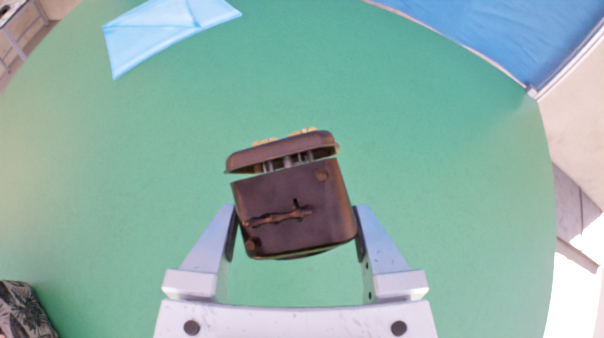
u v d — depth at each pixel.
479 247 0.346
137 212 0.313
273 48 0.446
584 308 0.988
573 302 1.010
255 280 0.302
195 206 0.327
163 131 0.361
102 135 0.347
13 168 0.295
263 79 0.414
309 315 0.083
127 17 0.453
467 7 0.443
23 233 0.260
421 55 0.494
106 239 0.291
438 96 0.451
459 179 0.387
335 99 0.414
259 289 0.299
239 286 0.297
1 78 1.203
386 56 0.473
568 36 0.322
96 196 0.311
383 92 0.433
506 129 0.453
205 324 0.078
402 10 0.553
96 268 0.274
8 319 0.128
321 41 0.467
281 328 0.079
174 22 0.446
